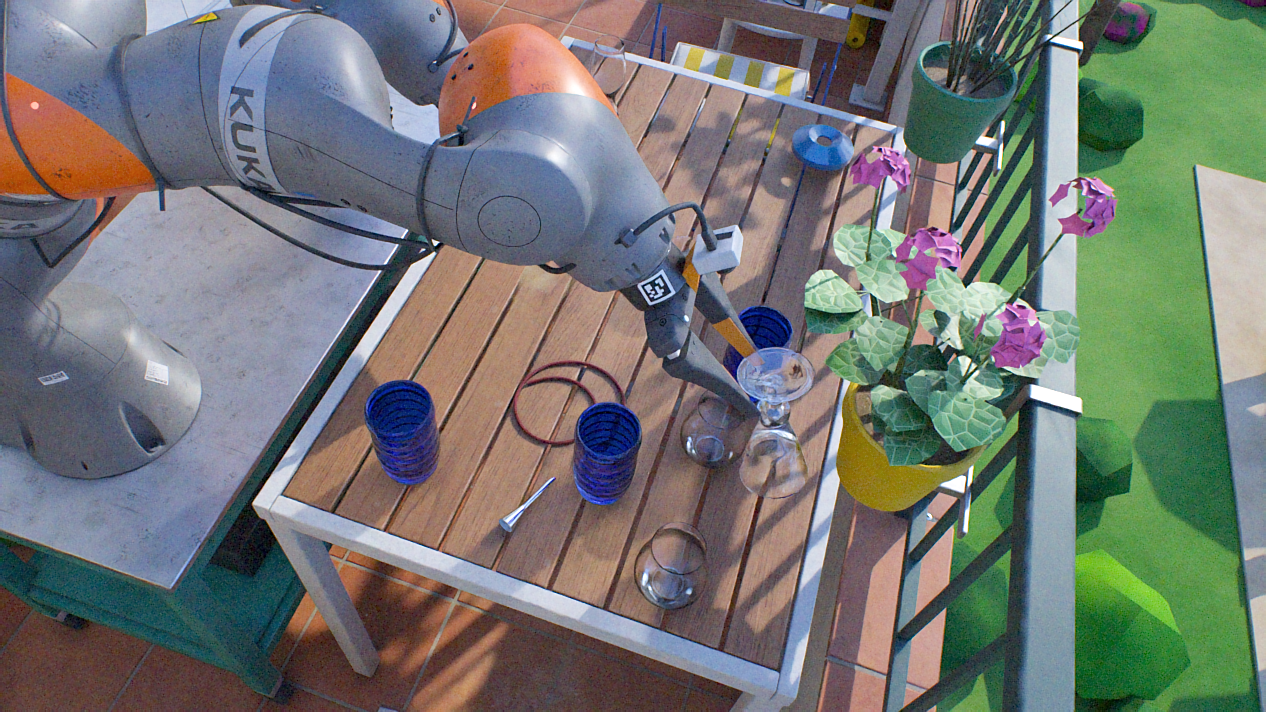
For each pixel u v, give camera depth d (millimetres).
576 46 1678
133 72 587
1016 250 1105
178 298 1385
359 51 615
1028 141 1226
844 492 1384
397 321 1244
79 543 1135
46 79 583
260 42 592
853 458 921
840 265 1389
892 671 1036
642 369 1232
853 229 876
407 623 1713
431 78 961
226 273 1424
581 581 1037
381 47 911
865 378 820
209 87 589
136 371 1150
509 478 1110
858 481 940
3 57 582
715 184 1477
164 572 1122
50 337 1019
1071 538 734
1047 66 1161
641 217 646
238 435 1249
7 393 1119
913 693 1095
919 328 1460
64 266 983
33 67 586
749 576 1060
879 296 747
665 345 691
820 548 1092
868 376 822
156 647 1644
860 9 2776
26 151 591
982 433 733
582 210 589
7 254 915
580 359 1233
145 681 1607
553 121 579
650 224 634
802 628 1028
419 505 1077
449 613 1734
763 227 1425
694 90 1628
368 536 1048
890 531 1228
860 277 761
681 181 1474
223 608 1265
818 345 1287
